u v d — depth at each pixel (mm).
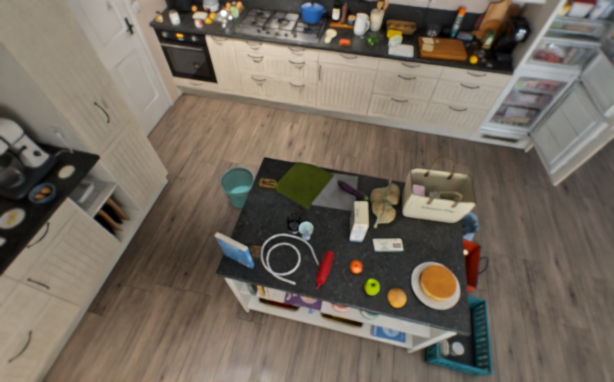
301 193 1845
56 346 2004
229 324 2245
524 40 2531
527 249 2632
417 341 1930
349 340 2192
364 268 1571
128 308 2303
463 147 3345
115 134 2152
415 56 2760
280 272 1553
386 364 2106
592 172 3156
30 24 1486
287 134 3430
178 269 2488
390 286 1518
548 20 2280
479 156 3269
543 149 2916
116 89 2084
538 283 2457
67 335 2163
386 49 2824
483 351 2161
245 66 3231
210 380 2038
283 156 3233
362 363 2108
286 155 3242
